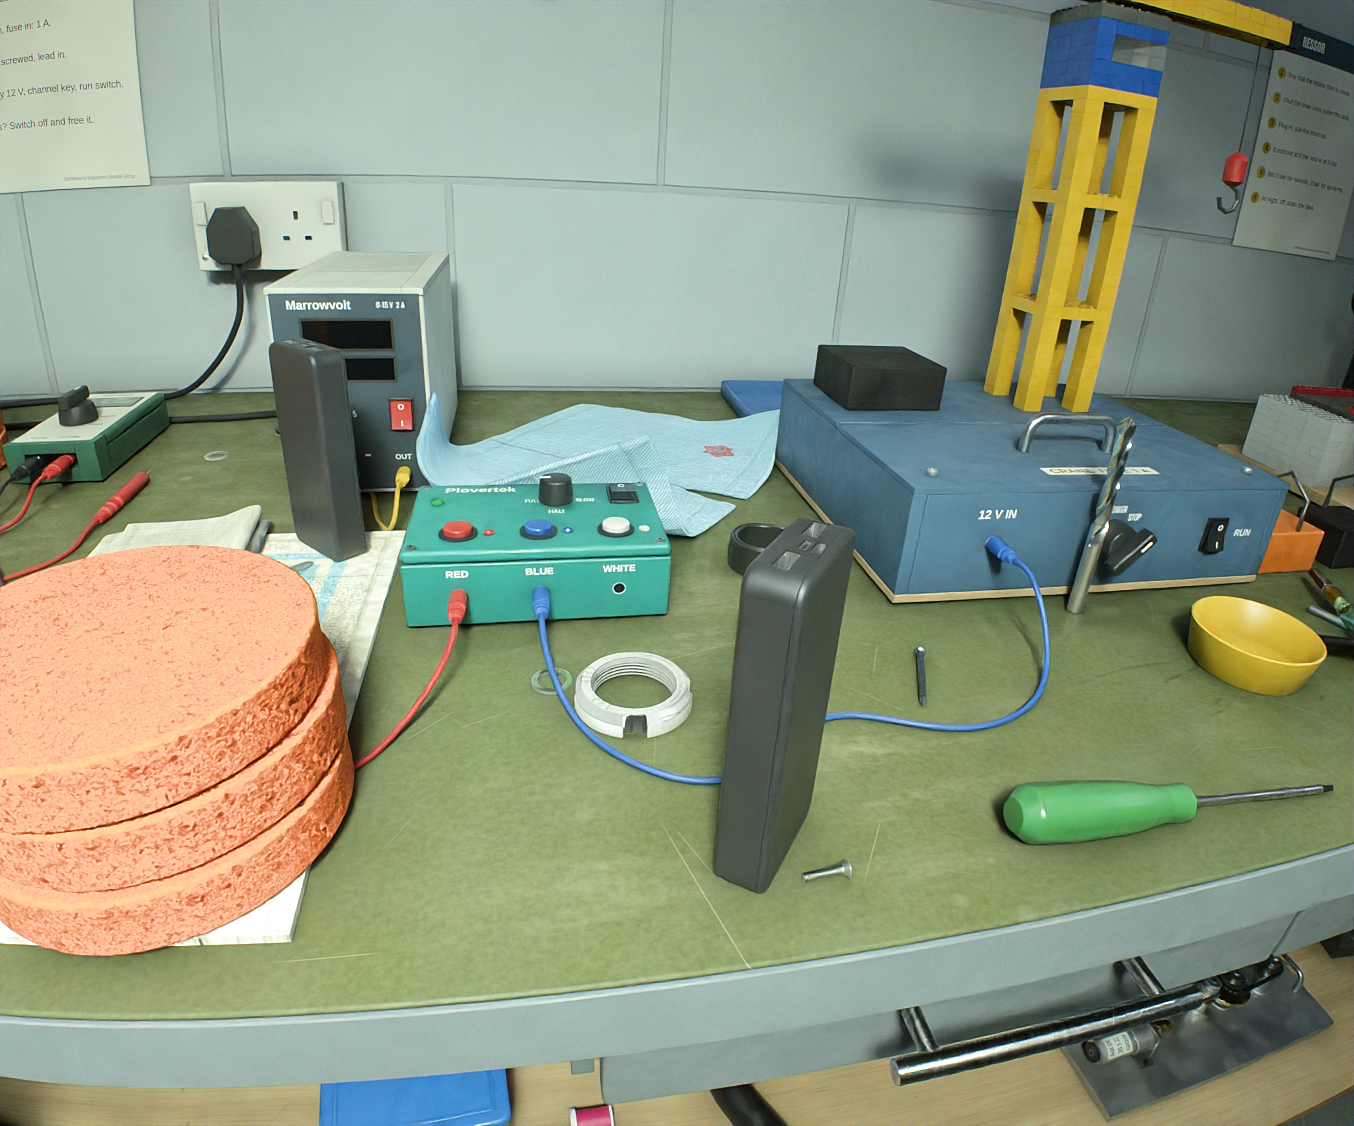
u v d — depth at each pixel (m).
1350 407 0.717
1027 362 0.636
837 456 0.579
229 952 0.253
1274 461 0.775
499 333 0.882
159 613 0.285
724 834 0.286
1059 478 0.498
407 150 0.785
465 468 0.645
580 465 0.514
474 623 0.448
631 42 0.780
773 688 0.252
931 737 0.385
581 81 0.788
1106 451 0.555
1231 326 1.061
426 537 0.440
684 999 0.263
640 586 0.458
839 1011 0.285
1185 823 0.336
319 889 0.282
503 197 0.822
